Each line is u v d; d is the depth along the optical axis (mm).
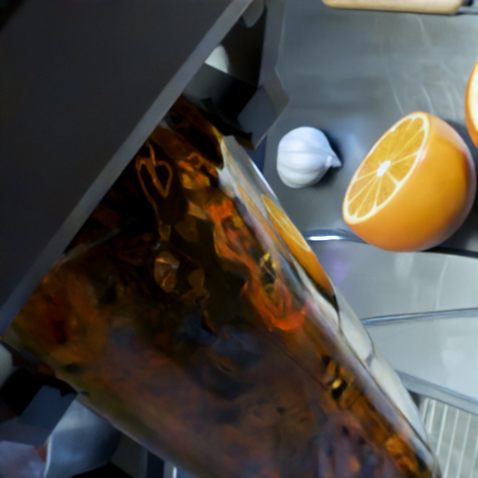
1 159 95
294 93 628
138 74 108
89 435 752
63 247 115
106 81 104
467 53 510
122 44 103
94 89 103
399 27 549
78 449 746
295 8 621
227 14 118
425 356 550
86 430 747
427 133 460
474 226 515
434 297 542
